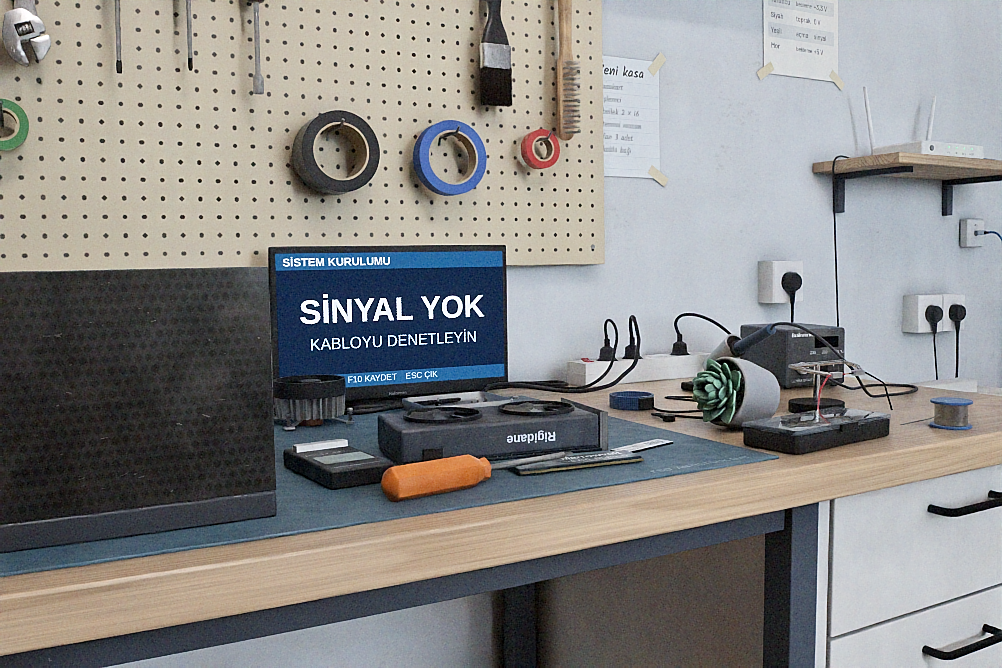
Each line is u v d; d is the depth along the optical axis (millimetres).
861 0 1886
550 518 745
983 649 1136
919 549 1059
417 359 1328
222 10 1246
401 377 1320
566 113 1467
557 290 1570
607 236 1613
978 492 1108
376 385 1306
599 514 768
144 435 671
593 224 1557
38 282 631
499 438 919
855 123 1896
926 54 1993
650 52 1634
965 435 1016
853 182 1902
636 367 1530
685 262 1700
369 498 779
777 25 1773
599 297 1612
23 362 630
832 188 1874
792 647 946
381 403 1290
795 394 1360
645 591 1265
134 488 670
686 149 1686
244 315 701
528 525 735
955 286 2085
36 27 1095
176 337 678
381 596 732
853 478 915
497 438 918
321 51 1316
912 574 1056
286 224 1307
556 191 1518
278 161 1296
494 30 1394
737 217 1754
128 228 1206
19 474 632
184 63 1227
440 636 1502
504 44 1403
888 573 1035
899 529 1039
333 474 807
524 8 1469
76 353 646
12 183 1136
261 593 634
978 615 1125
